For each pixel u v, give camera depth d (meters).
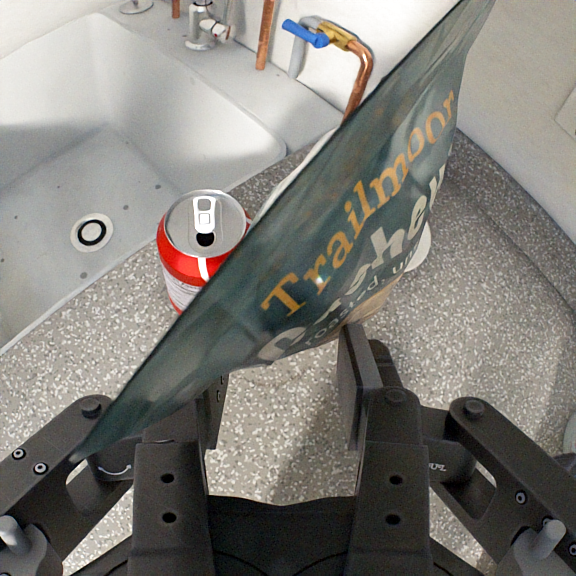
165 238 0.263
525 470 0.068
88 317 0.343
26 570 0.053
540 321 0.399
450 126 0.088
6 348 0.357
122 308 0.350
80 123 0.824
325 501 0.069
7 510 0.058
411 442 0.080
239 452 0.314
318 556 0.057
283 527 0.063
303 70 0.548
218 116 0.565
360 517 0.058
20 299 0.692
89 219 0.779
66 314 0.341
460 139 0.413
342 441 0.327
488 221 0.445
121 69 0.697
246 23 0.558
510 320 0.394
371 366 0.109
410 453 0.071
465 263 0.415
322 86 0.544
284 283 0.072
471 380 0.361
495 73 0.338
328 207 0.066
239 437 0.319
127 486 0.095
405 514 0.058
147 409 0.053
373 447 0.073
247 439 0.319
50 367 0.320
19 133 0.712
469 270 0.412
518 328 0.391
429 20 0.351
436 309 0.387
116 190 0.814
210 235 0.341
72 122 0.804
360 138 0.051
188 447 0.073
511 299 0.405
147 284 0.362
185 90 0.585
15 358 0.317
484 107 0.377
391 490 0.063
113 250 0.757
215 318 0.051
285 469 0.313
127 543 0.058
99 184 0.816
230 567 0.055
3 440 0.286
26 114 0.692
